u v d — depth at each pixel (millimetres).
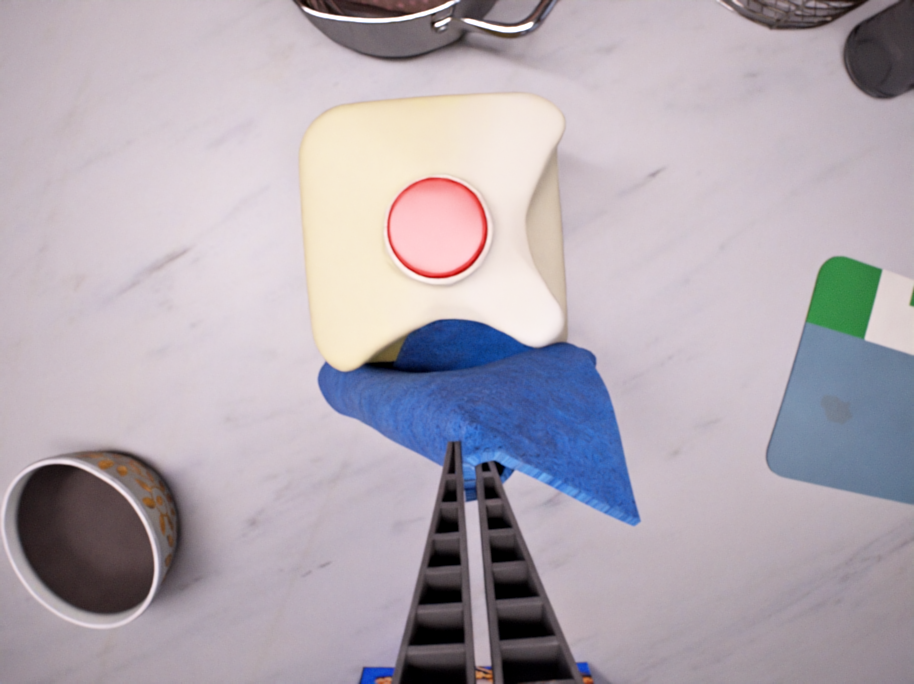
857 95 478
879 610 540
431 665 137
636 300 503
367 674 535
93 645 550
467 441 189
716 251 497
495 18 474
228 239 498
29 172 491
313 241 303
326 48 478
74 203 495
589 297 503
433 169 274
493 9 473
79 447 522
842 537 530
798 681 550
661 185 491
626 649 544
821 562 533
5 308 507
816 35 472
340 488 525
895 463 516
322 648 545
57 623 547
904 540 531
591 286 502
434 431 220
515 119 291
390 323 294
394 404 269
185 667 551
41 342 510
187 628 545
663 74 479
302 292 504
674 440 518
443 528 176
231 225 497
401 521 528
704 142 486
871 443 514
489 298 283
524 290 287
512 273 282
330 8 467
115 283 503
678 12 472
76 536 518
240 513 529
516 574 154
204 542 533
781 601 538
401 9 468
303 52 479
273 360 511
